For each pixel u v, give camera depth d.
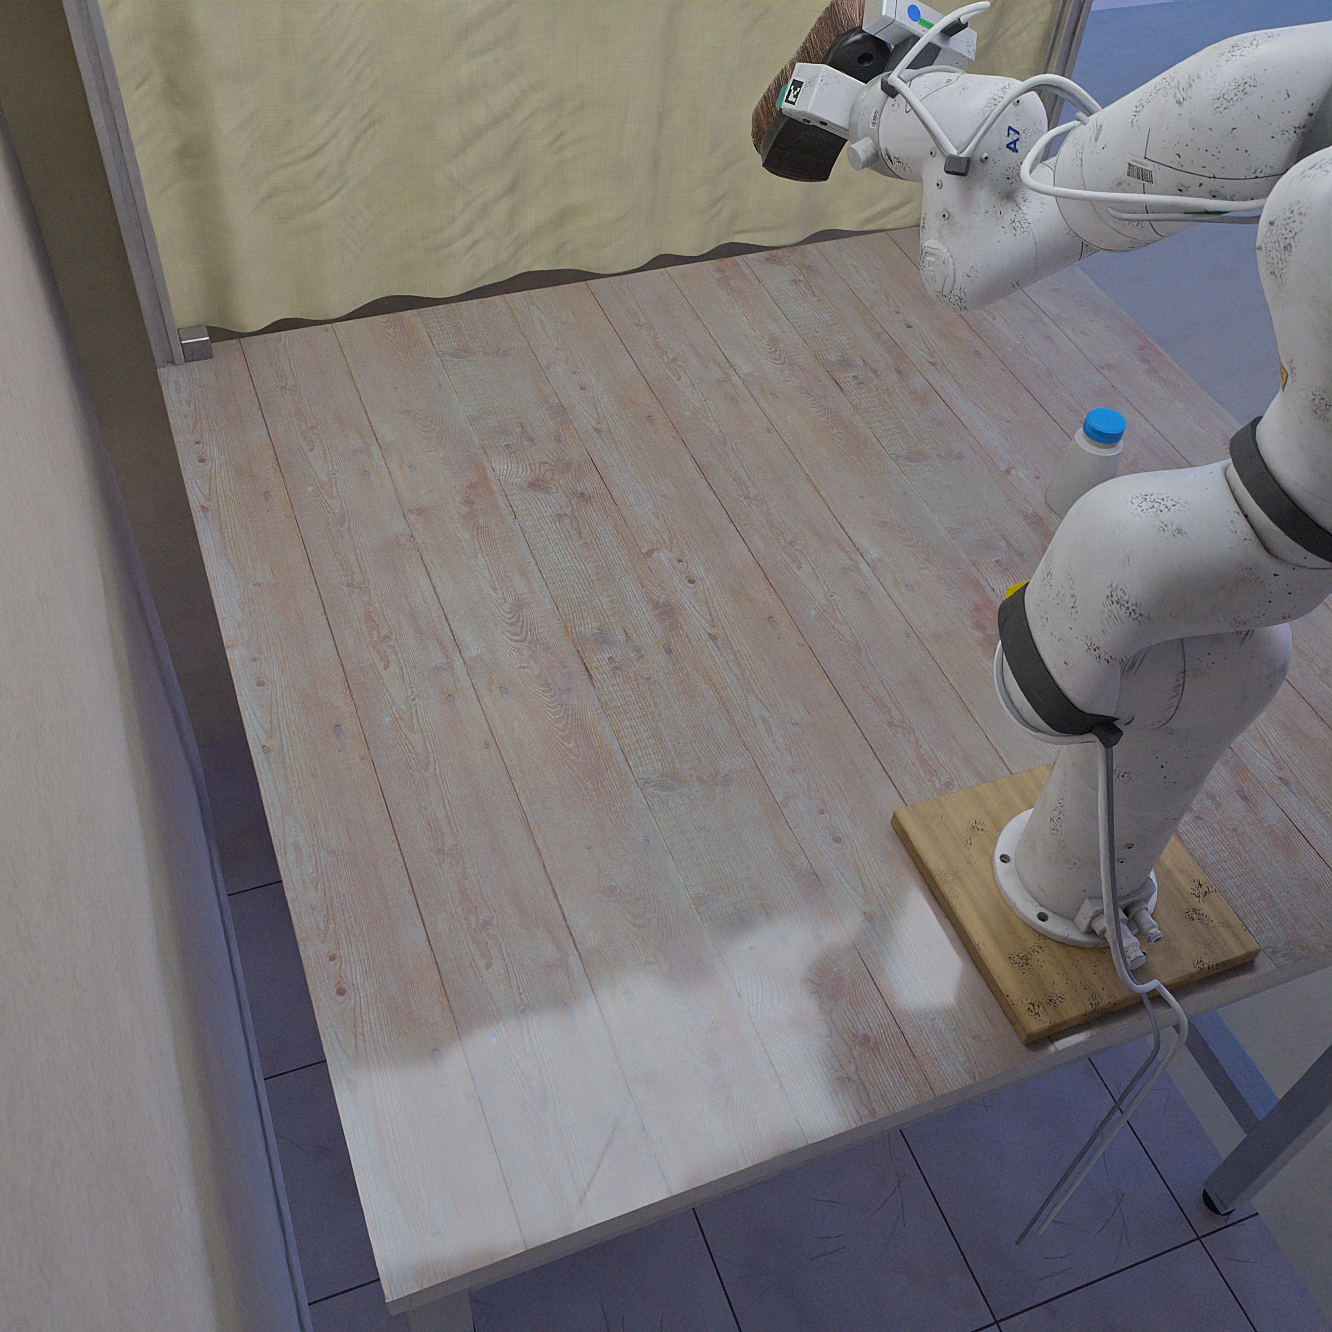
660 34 1.440
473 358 1.505
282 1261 1.459
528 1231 0.886
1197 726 0.869
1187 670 0.825
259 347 1.495
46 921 0.619
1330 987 2.124
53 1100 0.546
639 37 1.432
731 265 1.660
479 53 1.393
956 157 0.900
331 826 1.085
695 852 1.089
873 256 1.692
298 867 1.058
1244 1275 1.773
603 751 1.151
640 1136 0.932
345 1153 1.809
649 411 1.461
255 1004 1.943
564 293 1.599
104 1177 0.611
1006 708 0.875
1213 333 3.311
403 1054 0.961
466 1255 0.874
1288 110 0.691
